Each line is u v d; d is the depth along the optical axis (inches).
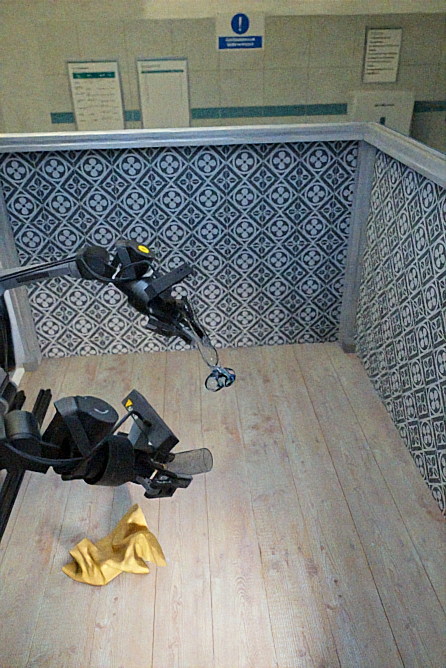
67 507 47.09
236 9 87.41
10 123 93.87
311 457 51.92
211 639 36.63
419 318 48.12
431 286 45.32
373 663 35.03
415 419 50.27
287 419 57.04
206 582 40.42
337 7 88.23
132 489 48.78
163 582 40.49
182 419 57.41
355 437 54.31
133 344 68.81
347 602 38.78
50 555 42.80
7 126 94.09
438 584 39.87
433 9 89.32
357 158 58.45
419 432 49.51
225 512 46.24
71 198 58.70
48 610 38.72
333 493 47.86
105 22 86.82
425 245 46.05
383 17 89.15
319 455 52.14
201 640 36.59
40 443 26.51
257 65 91.55
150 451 33.43
